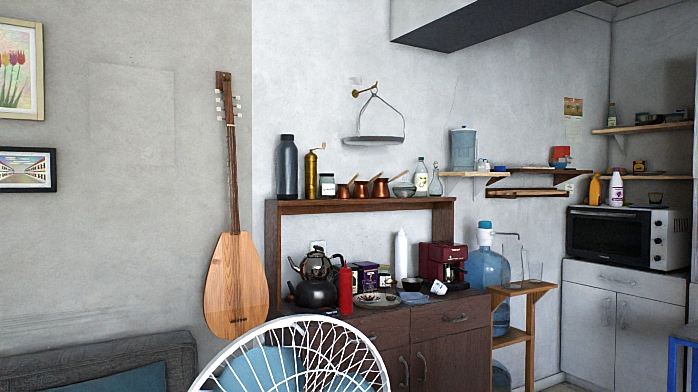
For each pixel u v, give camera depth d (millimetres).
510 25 1949
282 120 1906
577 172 2602
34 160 1446
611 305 2668
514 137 2679
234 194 1656
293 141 1935
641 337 2524
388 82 2187
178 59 1682
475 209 2527
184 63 1693
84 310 1548
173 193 1687
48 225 1487
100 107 1554
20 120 1439
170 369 1484
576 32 2967
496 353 2656
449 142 2408
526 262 2774
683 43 2793
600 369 2731
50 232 1490
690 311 2289
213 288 1593
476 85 2500
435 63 2339
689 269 2585
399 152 2235
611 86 3184
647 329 2496
